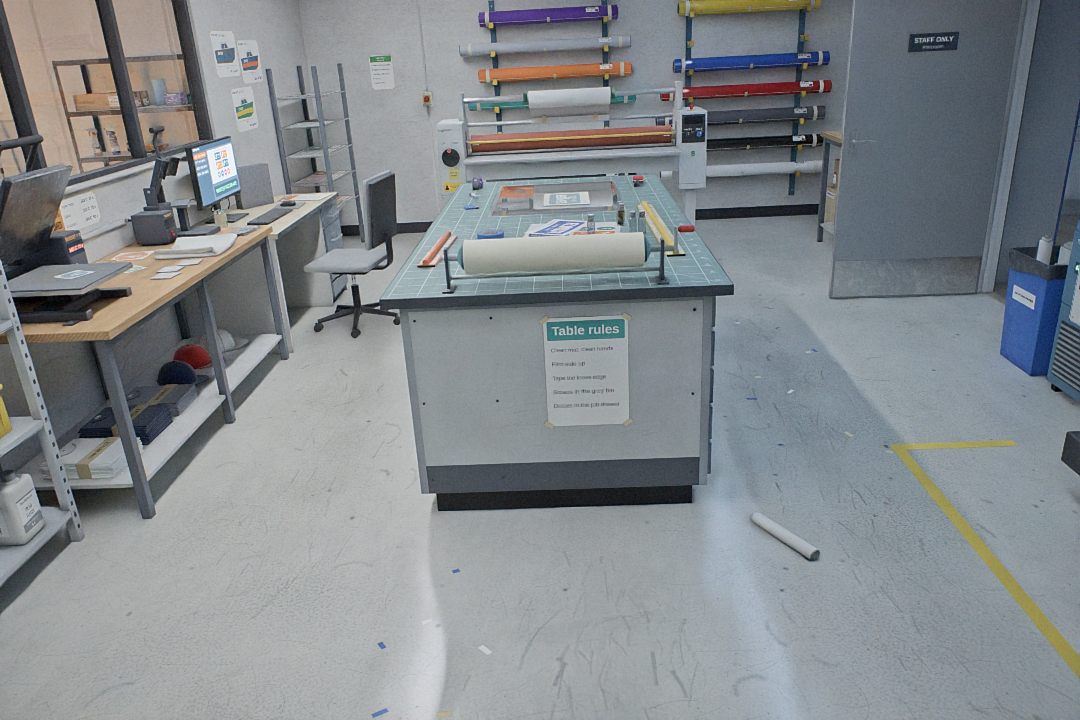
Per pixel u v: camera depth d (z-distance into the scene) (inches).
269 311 189.69
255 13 243.51
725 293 107.04
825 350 177.92
